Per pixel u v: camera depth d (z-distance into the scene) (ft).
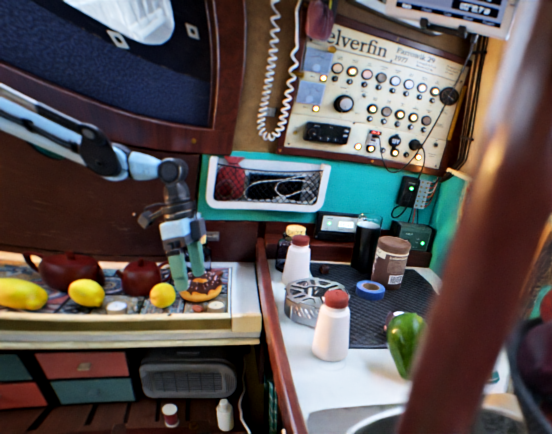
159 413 2.695
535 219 0.437
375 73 2.670
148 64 2.151
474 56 2.838
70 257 2.099
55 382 2.277
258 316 2.438
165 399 2.826
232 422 2.817
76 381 2.334
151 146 2.250
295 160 2.880
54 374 2.246
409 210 3.607
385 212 3.517
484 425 2.213
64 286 2.066
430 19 1.873
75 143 1.647
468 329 0.503
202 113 2.411
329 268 3.168
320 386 1.938
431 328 0.540
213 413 2.909
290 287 2.419
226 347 3.080
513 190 0.414
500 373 2.507
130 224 2.475
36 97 1.977
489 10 1.782
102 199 2.304
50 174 2.146
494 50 2.595
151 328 2.093
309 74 2.466
